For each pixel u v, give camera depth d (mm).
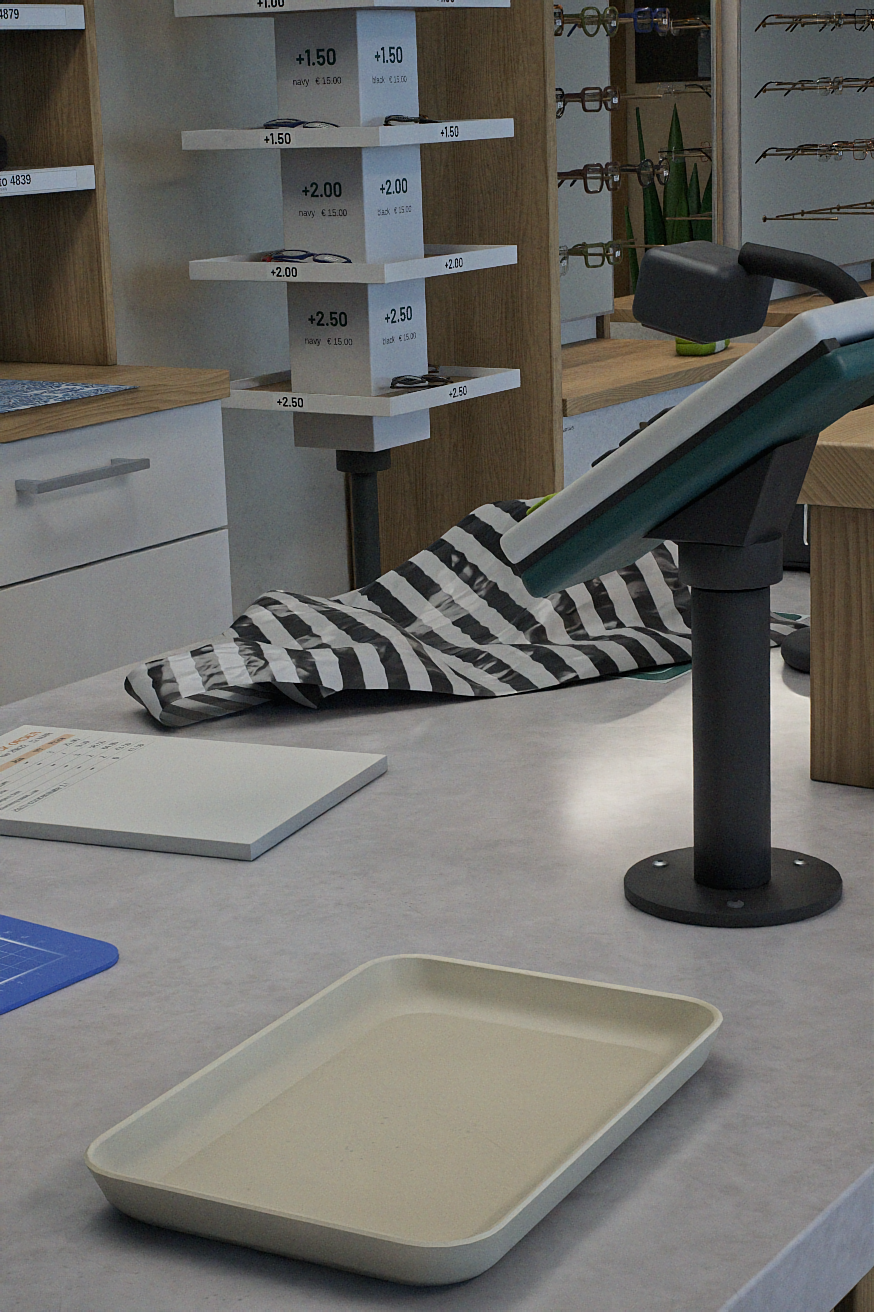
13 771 1181
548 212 3745
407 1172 742
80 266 3153
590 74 4497
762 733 970
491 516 1524
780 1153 755
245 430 3842
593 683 1345
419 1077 812
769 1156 753
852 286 1323
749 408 902
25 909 1006
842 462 1092
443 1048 836
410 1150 757
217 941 960
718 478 932
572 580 975
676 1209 720
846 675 1125
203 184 3694
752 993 886
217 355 3764
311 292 3416
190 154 3662
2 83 3161
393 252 3402
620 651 1365
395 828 1097
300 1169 746
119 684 1381
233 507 3836
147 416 2975
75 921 989
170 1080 827
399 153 3390
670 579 1452
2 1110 807
